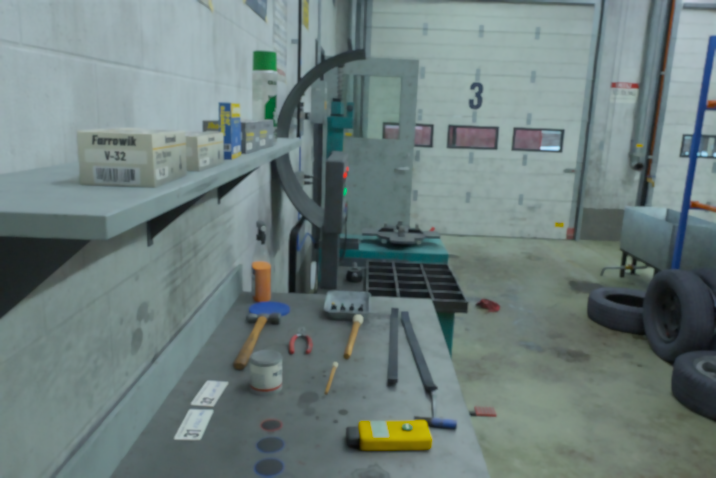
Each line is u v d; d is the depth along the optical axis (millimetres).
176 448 1068
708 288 3644
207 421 1162
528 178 7252
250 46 2112
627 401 3184
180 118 1362
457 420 1204
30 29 751
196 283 1550
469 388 3265
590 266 6116
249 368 1408
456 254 6419
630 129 7156
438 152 7208
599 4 6791
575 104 7044
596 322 4417
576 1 6744
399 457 1067
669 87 6975
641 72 7007
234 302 1881
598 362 3685
